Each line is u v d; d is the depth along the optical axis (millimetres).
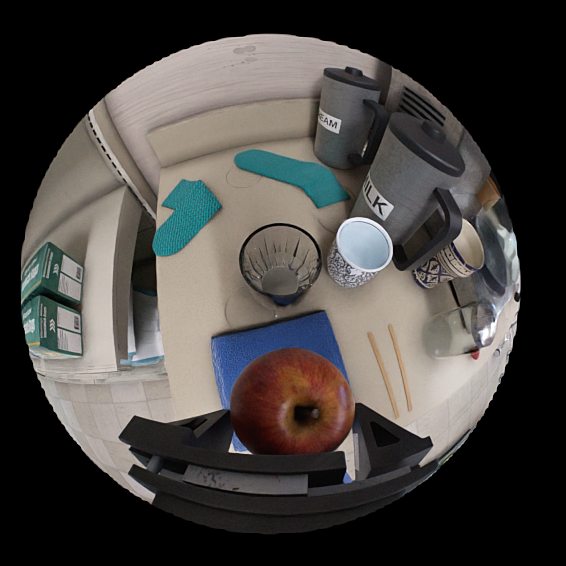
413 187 174
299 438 79
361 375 261
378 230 240
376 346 271
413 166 155
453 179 140
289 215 345
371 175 223
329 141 329
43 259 185
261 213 348
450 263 205
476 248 201
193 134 351
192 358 275
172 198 364
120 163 309
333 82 215
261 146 412
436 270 242
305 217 343
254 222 343
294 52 214
